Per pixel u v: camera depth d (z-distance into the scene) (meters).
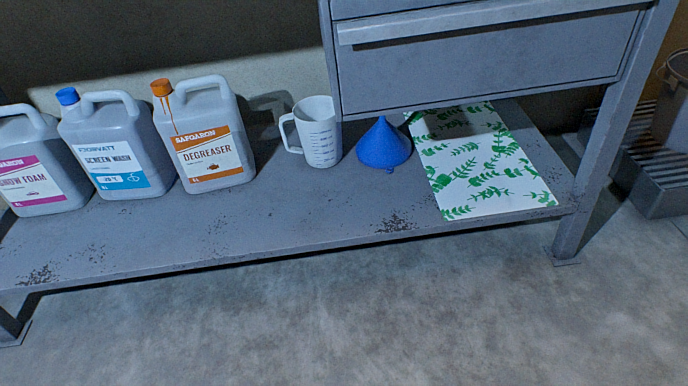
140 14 1.094
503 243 1.143
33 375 1.008
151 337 1.049
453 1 0.629
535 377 0.887
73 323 1.102
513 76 0.723
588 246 1.108
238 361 0.980
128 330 1.070
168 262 0.955
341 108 0.767
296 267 1.157
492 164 1.076
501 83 0.729
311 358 0.967
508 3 0.624
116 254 0.989
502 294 1.034
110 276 0.955
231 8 1.106
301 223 0.999
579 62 0.717
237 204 1.069
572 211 0.963
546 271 1.067
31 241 1.050
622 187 1.225
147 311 1.105
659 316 0.953
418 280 1.087
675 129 1.140
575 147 1.392
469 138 1.162
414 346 0.962
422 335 0.979
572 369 0.891
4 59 1.135
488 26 0.660
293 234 0.976
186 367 0.983
